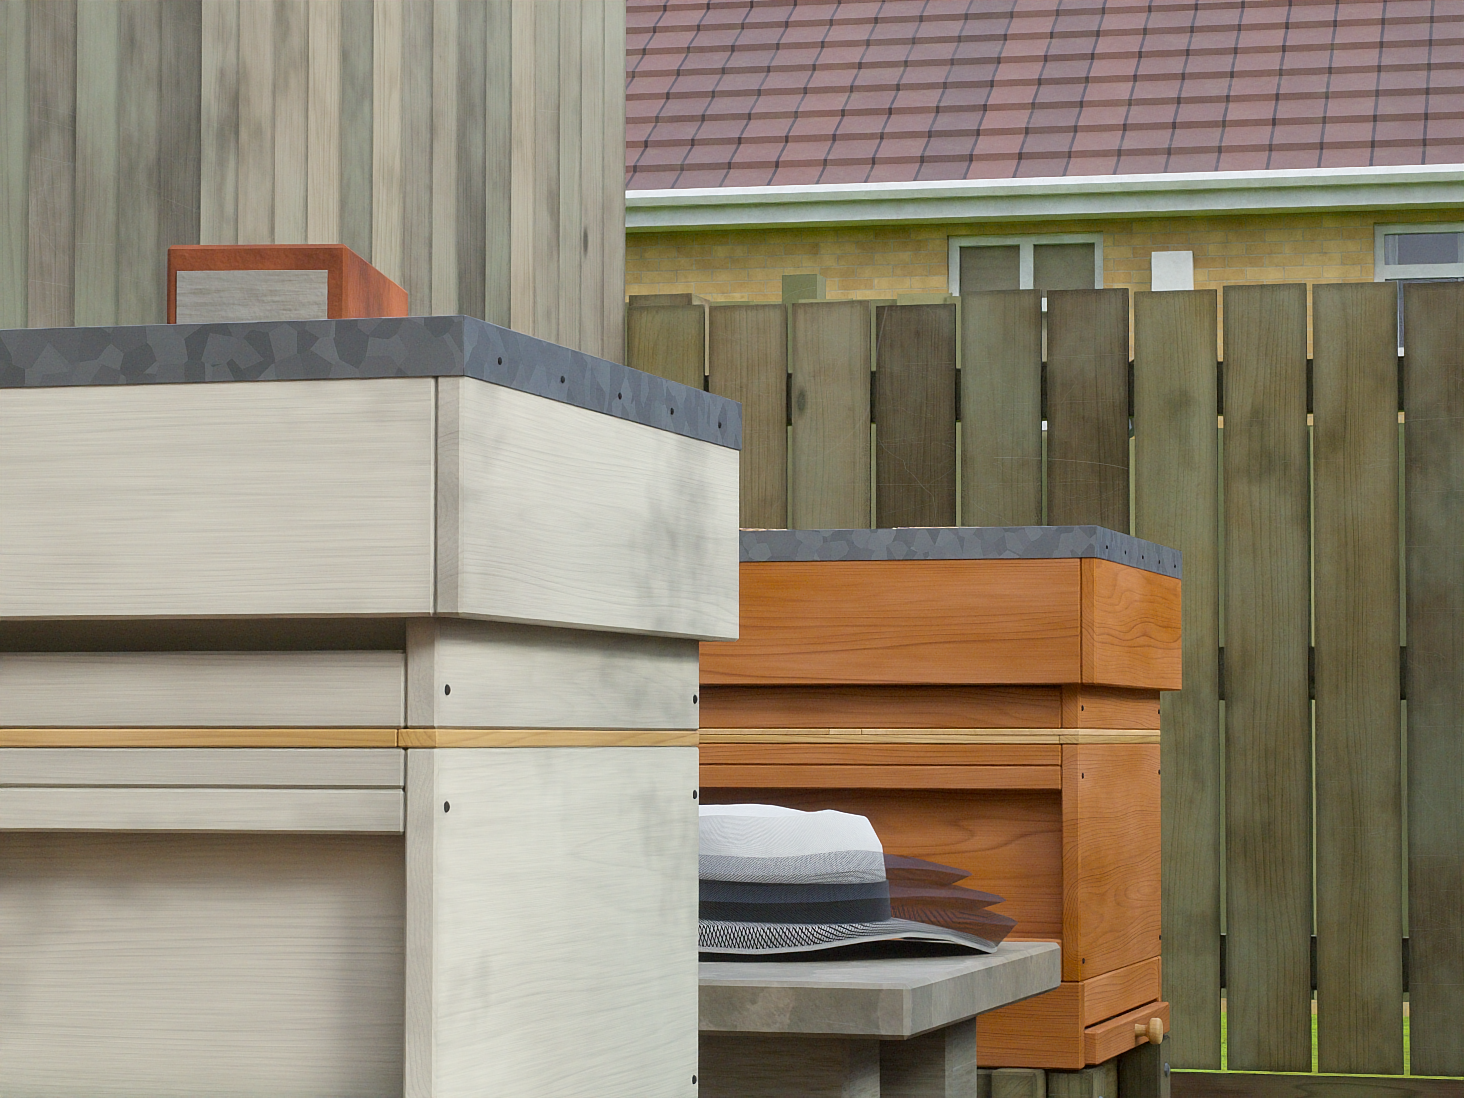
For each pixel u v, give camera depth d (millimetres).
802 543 3572
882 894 2880
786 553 3576
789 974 2714
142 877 1926
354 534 1854
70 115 3730
